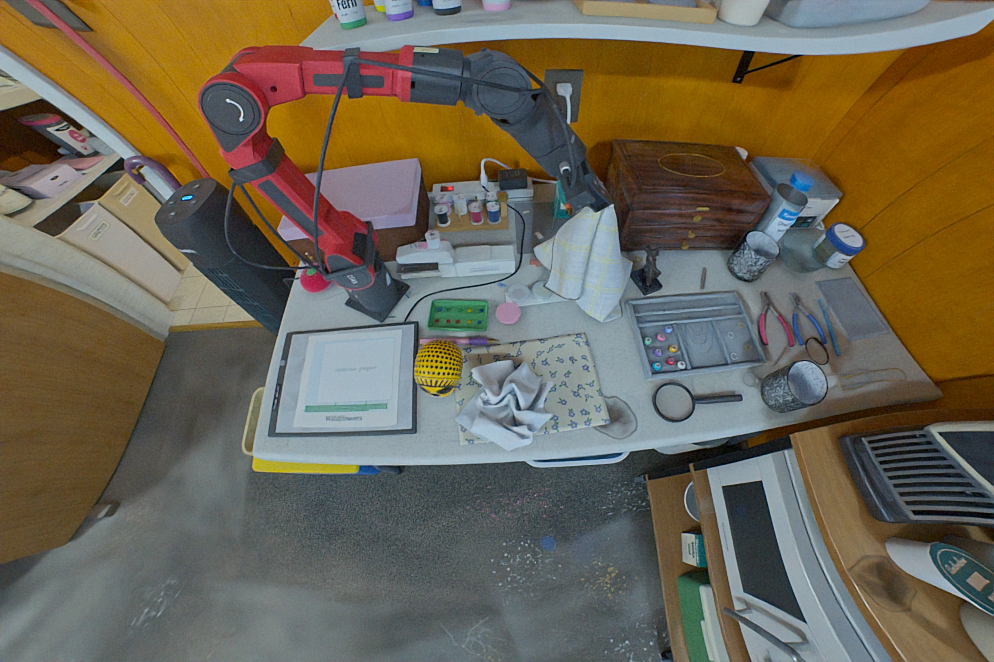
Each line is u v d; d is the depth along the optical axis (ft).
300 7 1.427
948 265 1.563
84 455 3.396
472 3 1.318
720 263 2.136
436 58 0.932
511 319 1.926
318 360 1.859
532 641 2.780
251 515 3.456
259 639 2.785
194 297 5.233
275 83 0.867
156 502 3.486
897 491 1.072
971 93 1.492
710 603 2.176
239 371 4.474
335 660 2.697
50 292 3.231
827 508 1.178
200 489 3.590
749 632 1.654
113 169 4.740
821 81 1.811
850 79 1.797
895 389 1.603
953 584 0.947
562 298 2.028
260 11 1.415
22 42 1.500
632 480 3.608
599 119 2.168
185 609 2.924
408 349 1.882
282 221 1.924
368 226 1.717
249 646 2.759
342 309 2.062
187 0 1.354
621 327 1.924
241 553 3.216
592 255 1.730
